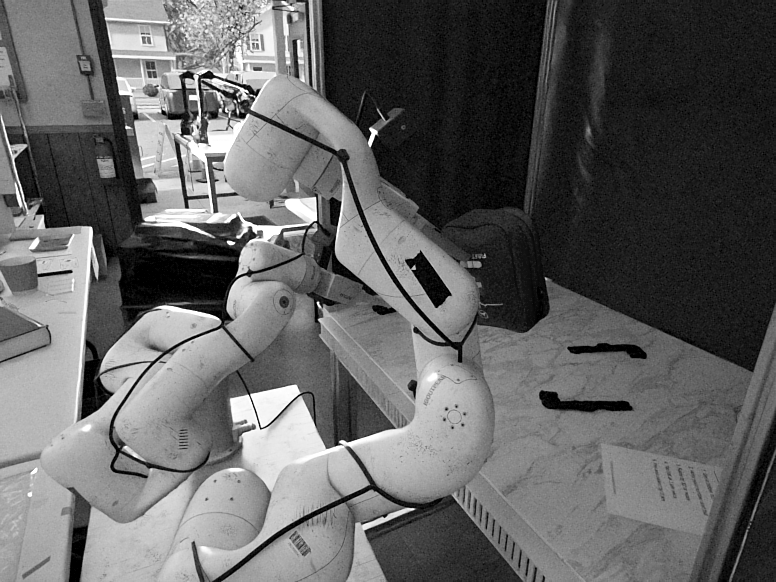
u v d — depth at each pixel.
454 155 1.250
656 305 1.122
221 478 0.591
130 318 3.171
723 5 0.907
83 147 4.013
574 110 1.231
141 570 0.834
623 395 0.879
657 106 1.040
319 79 1.015
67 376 1.246
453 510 1.814
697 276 1.038
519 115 1.306
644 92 1.067
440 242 0.673
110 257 4.355
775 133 0.870
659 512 0.641
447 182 1.273
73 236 2.314
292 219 5.607
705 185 0.990
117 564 0.844
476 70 1.203
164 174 8.180
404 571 1.588
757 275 0.926
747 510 0.394
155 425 0.740
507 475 0.698
